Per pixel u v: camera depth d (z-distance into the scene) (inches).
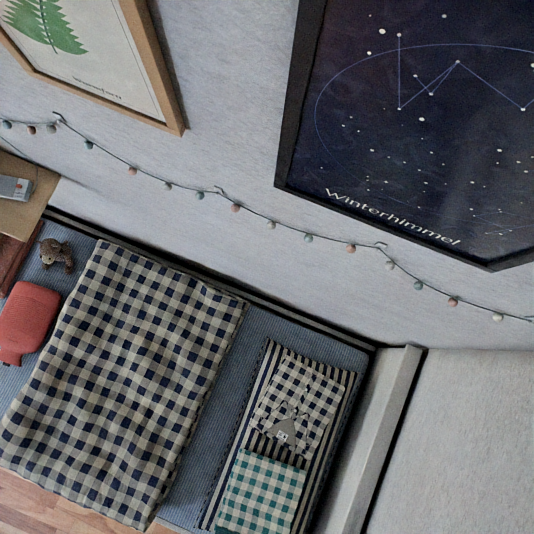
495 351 42.04
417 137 14.36
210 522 64.37
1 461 63.98
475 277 25.66
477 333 38.61
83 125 28.41
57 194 61.53
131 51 16.58
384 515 50.74
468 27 9.86
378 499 53.93
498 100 11.51
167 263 76.72
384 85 12.65
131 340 66.43
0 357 69.32
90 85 21.13
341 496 61.78
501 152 13.43
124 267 68.25
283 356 68.14
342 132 15.88
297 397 64.62
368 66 12.19
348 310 54.72
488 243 19.80
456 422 43.62
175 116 20.19
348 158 17.52
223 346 66.90
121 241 77.37
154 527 84.72
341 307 54.72
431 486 43.44
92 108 24.92
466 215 18.11
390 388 56.64
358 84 13.06
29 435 63.51
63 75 21.34
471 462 38.72
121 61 17.63
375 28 10.87
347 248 28.31
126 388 65.85
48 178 46.60
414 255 26.26
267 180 24.38
